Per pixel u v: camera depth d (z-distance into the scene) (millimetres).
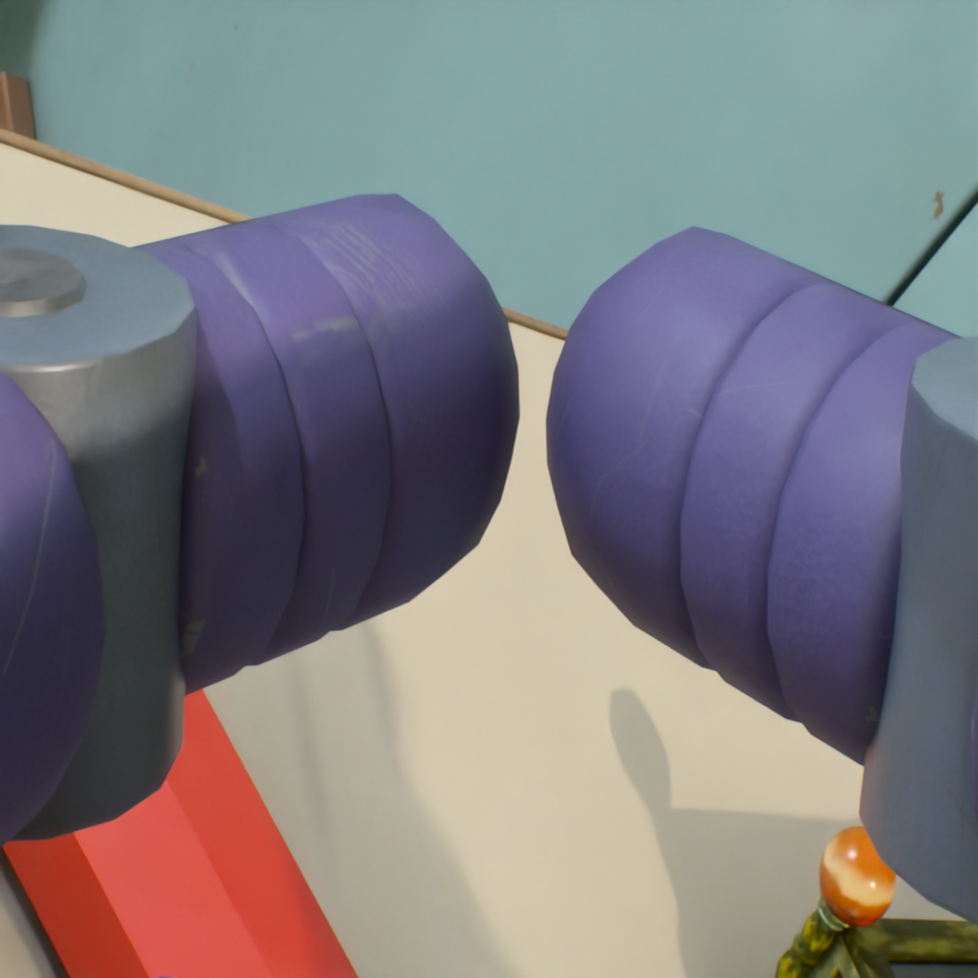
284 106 834
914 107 582
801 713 127
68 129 976
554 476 138
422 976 345
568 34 703
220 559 120
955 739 116
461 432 132
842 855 355
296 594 127
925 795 118
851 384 124
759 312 131
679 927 385
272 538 122
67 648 107
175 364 115
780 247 614
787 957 367
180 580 120
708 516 128
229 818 293
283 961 287
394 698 370
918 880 119
